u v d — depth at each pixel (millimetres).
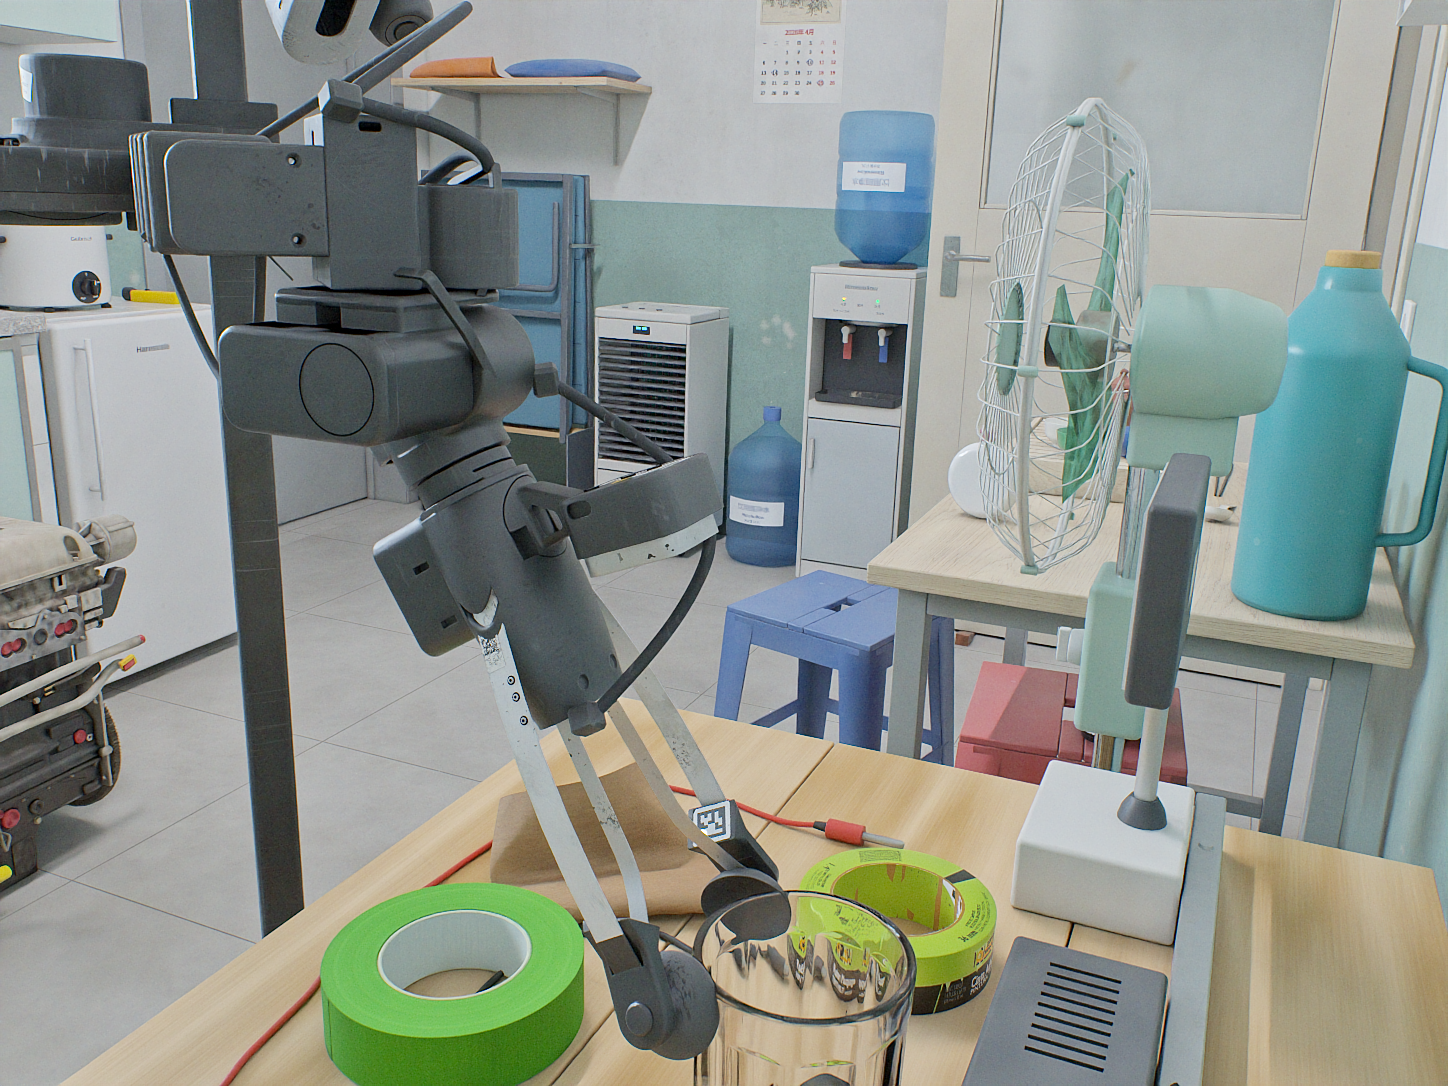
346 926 676
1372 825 1373
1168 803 823
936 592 1352
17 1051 1631
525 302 4068
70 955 1834
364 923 679
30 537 1966
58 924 1909
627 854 477
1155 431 1033
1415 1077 643
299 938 728
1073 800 823
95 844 2139
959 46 2981
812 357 3558
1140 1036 583
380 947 658
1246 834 887
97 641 2665
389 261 433
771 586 3673
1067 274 3000
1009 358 1113
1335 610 1228
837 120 3719
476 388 456
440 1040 591
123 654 2733
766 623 2063
